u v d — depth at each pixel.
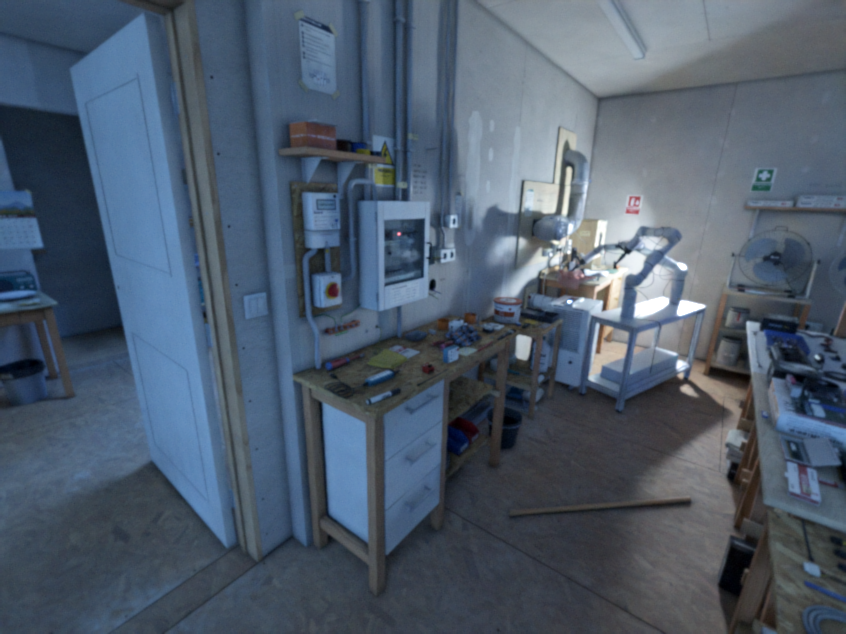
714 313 3.873
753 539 1.617
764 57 2.839
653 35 2.517
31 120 3.695
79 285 4.204
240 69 1.252
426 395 1.547
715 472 2.331
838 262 3.282
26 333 3.150
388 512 1.491
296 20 1.262
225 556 1.711
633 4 2.132
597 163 4.210
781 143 3.333
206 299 1.407
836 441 1.230
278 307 1.475
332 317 1.600
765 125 3.368
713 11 2.186
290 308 1.455
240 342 1.430
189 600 1.523
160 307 1.624
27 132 3.689
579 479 2.243
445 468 1.994
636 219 4.103
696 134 3.659
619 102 3.970
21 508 1.939
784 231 3.440
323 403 1.570
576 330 3.126
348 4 1.404
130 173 1.515
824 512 0.966
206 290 1.392
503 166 2.737
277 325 1.507
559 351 3.232
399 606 1.521
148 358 1.895
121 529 1.834
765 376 1.733
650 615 1.511
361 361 1.656
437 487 1.770
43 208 3.873
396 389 1.387
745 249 3.626
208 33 1.162
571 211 3.654
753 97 3.375
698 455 2.485
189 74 1.172
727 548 1.612
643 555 1.769
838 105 3.095
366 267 1.659
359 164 1.584
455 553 1.754
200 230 1.321
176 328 1.555
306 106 1.350
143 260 1.635
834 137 3.144
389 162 1.713
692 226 3.829
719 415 2.966
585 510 2.018
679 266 3.353
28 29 2.678
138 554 1.710
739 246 3.647
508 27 2.448
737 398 3.236
